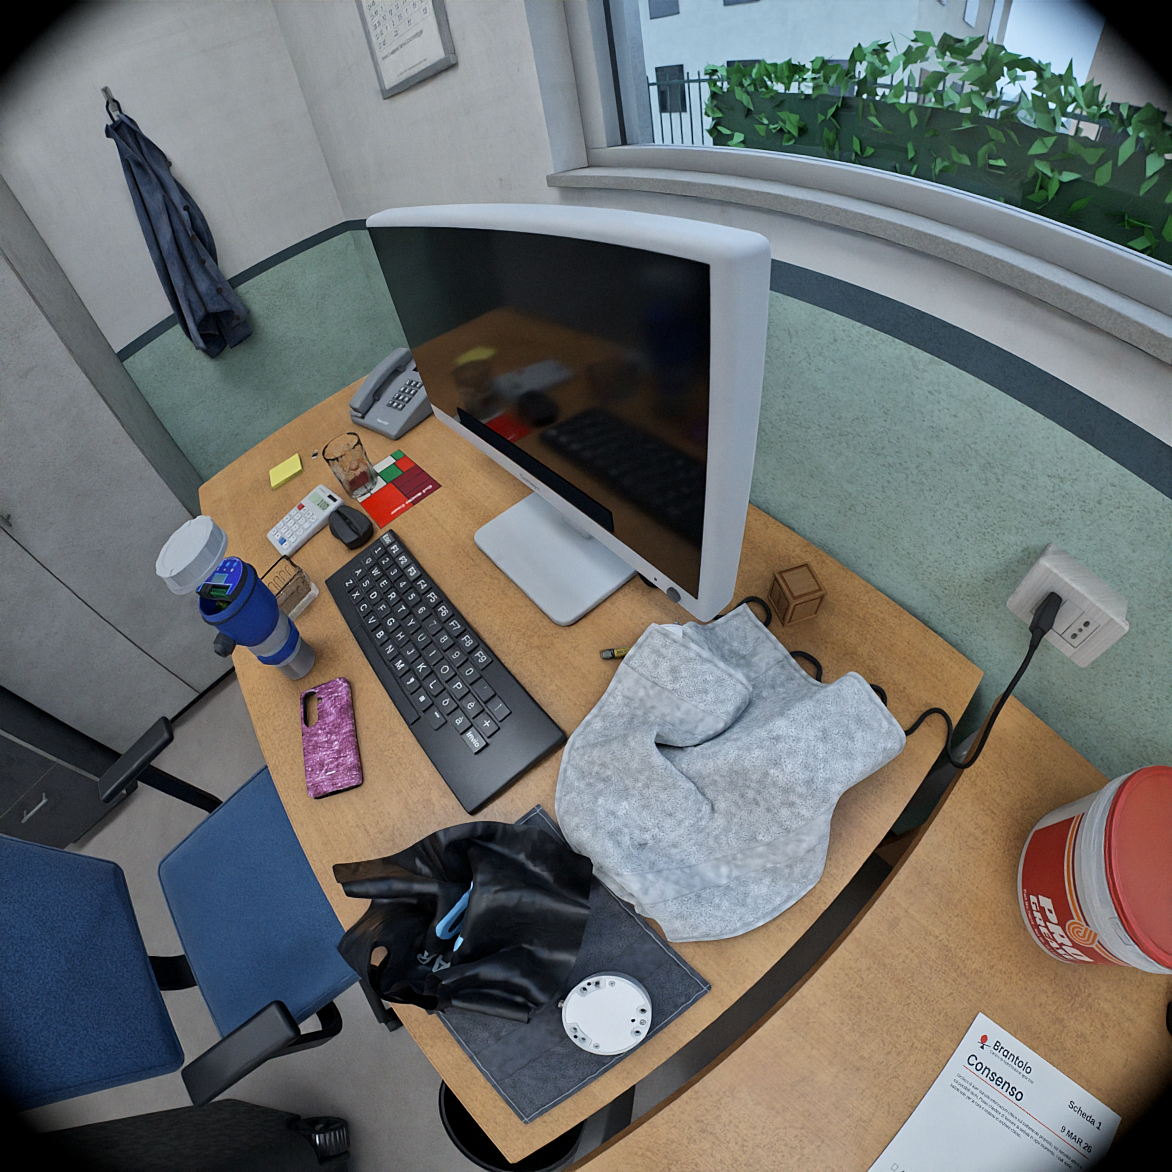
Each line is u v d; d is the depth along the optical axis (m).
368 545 0.760
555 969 0.376
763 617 0.587
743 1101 0.279
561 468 0.492
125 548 1.024
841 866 0.402
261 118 0.877
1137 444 0.239
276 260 1.210
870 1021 0.301
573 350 0.347
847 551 0.631
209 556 0.435
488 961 0.344
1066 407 0.282
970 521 0.437
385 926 0.364
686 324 0.248
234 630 0.499
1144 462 0.240
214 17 0.609
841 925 0.890
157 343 1.094
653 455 0.355
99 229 0.774
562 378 0.384
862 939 0.353
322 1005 0.576
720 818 0.439
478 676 0.571
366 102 0.739
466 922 0.363
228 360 1.302
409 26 0.491
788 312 0.476
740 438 0.300
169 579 0.412
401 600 0.662
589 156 0.577
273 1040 0.381
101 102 0.582
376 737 0.559
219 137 0.840
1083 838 0.266
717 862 0.423
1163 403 0.206
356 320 1.538
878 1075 0.266
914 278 0.335
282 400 1.528
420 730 0.548
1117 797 0.253
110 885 0.561
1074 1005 0.243
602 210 0.266
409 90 0.627
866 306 0.396
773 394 0.575
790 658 0.539
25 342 0.593
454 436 0.904
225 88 0.755
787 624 0.571
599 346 0.321
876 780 0.446
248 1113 0.626
